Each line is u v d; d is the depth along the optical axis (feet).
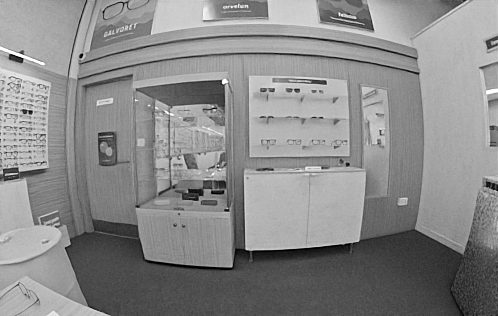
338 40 6.054
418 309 2.704
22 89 3.422
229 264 5.224
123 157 6.738
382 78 6.294
